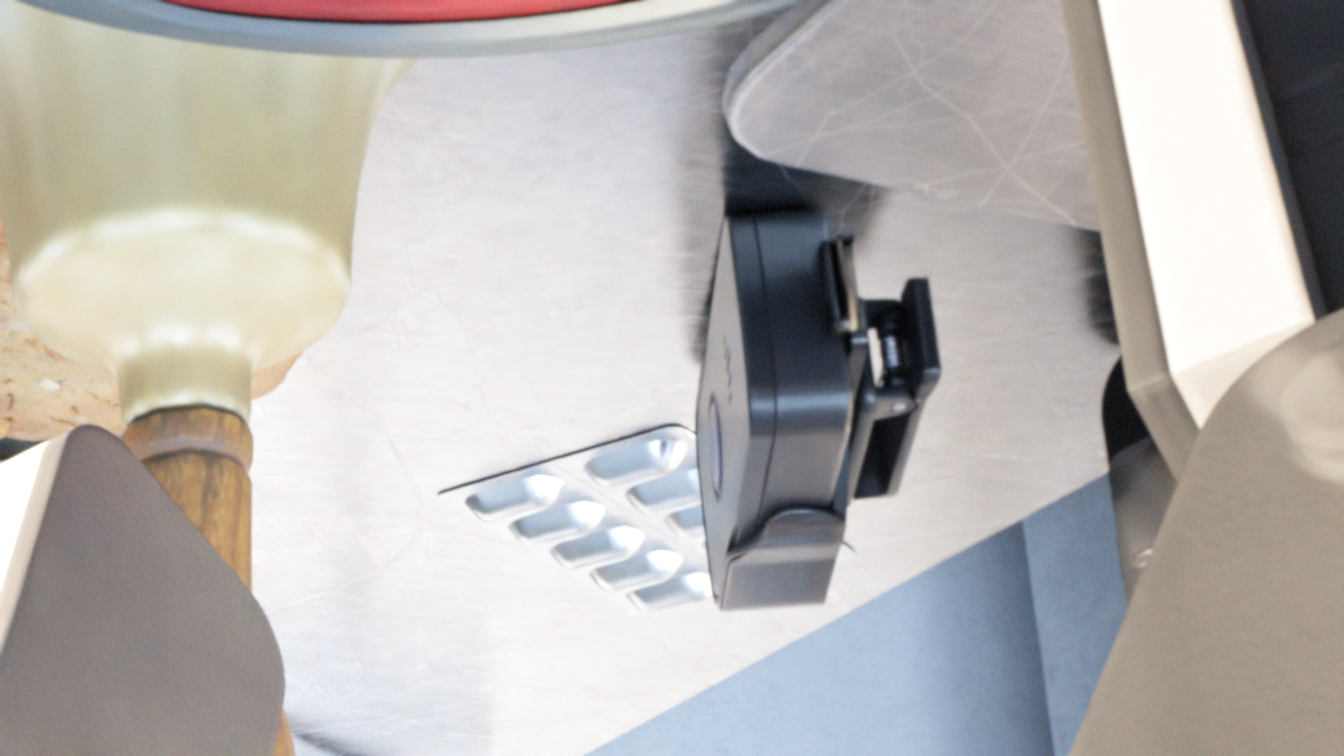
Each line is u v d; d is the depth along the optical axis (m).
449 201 0.420
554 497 0.536
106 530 0.144
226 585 0.154
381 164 0.408
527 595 0.603
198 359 0.325
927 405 0.508
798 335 0.413
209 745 0.146
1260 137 0.098
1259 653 0.080
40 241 0.324
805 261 0.418
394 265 0.441
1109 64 0.108
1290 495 0.083
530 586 0.597
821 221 0.421
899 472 0.452
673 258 0.443
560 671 0.659
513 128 0.399
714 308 0.450
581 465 0.527
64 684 0.135
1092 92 0.107
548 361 0.481
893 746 0.957
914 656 0.974
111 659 0.140
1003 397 0.506
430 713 0.688
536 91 0.389
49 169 0.323
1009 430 0.522
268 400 0.492
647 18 0.239
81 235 0.319
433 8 0.240
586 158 0.409
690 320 0.467
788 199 0.425
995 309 0.468
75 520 0.142
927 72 0.355
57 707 0.134
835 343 0.412
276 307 0.328
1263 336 0.091
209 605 0.151
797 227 0.421
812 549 0.450
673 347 0.477
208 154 0.318
